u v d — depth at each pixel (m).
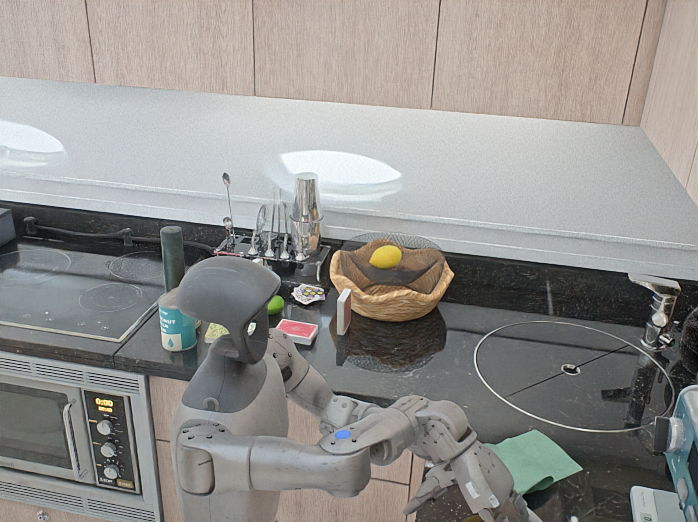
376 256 1.690
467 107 1.447
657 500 1.095
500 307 1.705
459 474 0.908
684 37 1.135
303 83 1.502
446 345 1.536
